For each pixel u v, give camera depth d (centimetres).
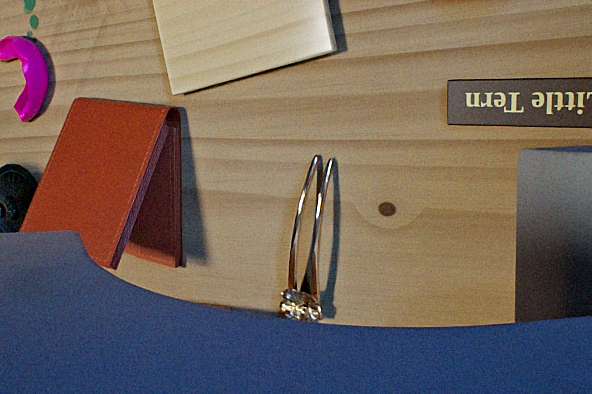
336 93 35.4
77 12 45.7
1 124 53.0
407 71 32.9
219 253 42.2
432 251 33.9
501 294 32.2
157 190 43.3
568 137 29.2
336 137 35.9
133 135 41.5
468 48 31.0
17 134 52.1
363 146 35.0
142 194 40.0
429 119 32.7
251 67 37.1
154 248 44.4
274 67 36.4
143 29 42.5
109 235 39.4
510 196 31.1
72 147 43.9
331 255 37.4
